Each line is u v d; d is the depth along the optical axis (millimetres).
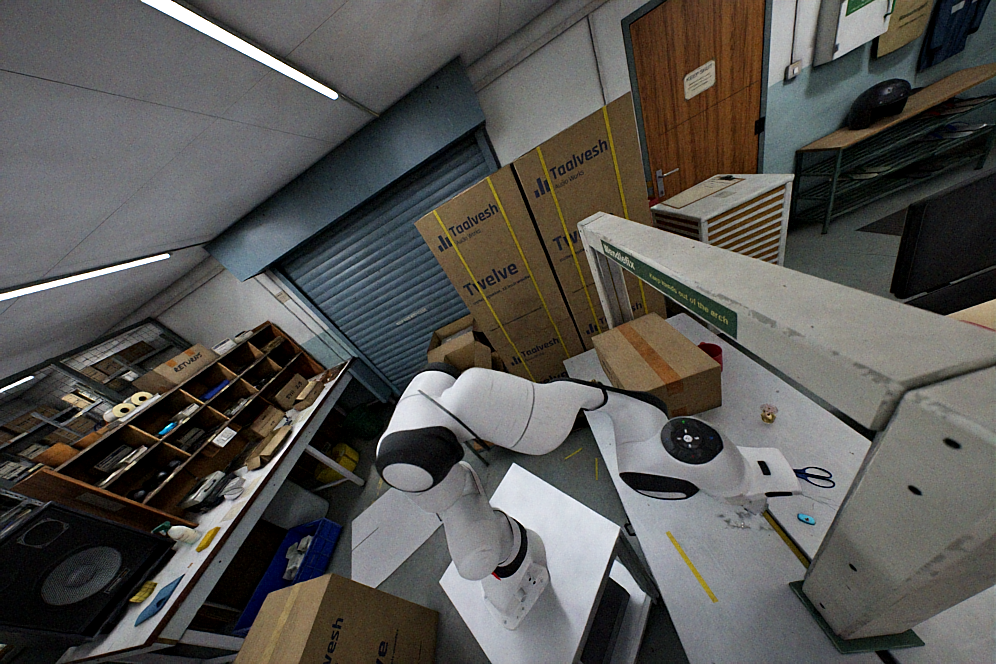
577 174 1042
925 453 215
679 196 1552
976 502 197
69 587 1259
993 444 175
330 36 903
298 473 2973
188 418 1874
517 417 354
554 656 592
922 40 1792
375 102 1504
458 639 1304
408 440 335
